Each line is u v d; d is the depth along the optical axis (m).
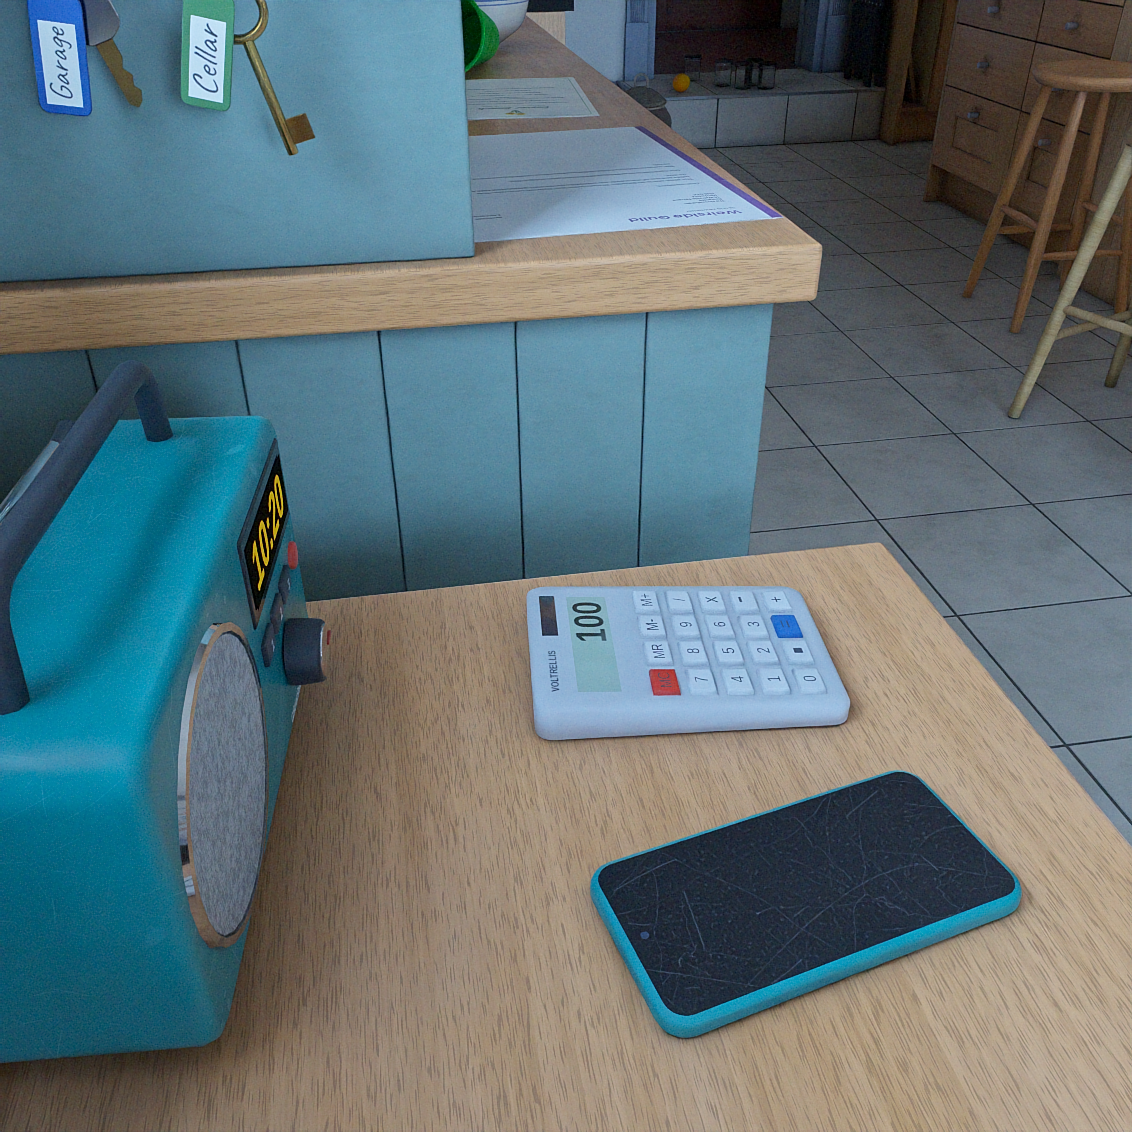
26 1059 0.343
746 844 0.421
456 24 0.551
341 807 0.452
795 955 0.378
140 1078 0.352
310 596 0.711
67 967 0.319
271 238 0.590
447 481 0.683
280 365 0.624
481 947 0.393
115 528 0.383
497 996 0.376
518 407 0.667
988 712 0.501
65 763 0.286
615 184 0.754
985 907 0.396
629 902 0.397
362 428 0.654
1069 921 0.402
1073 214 3.128
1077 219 3.125
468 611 0.572
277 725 0.449
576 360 0.655
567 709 0.476
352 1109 0.343
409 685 0.520
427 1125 0.338
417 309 0.610
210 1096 0.347
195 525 0.384
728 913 0.393
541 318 0.627
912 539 2.079
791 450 2.401
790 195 4.273
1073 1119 0.339
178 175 0.565
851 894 0.400
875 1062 0.355
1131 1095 0.346
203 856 0.333
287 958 0.390
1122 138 3.056
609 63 5.196
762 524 2.130
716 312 0.655
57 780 0.285
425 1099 0.345
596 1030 0.365
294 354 0.622
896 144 5.027
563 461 0.690
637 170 0.789
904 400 2.622
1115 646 1.791
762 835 0.424
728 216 0.683
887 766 0.471
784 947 0.381
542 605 0.541
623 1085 0.349
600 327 0.646
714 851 0.418
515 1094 0.346
